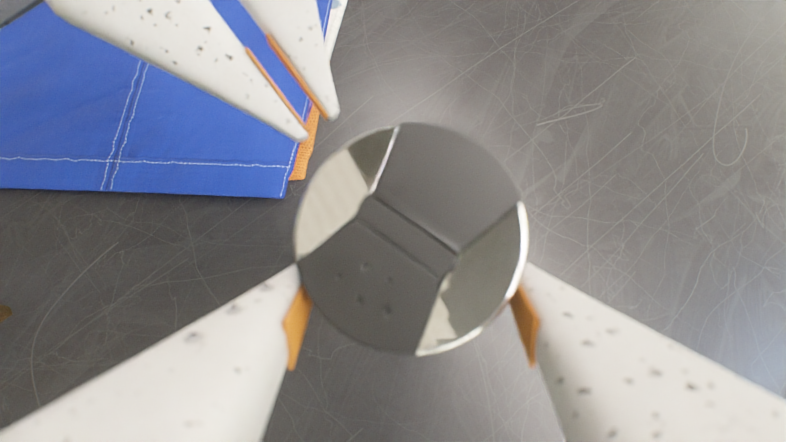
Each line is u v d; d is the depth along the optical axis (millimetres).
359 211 105
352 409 260
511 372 265
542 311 95
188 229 302
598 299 278
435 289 99
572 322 88
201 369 75
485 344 271
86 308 285
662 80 331
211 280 289
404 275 100
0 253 300
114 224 305
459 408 259
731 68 333
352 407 261
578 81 333
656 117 320
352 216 105
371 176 106
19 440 60
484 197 102
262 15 146
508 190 102
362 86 337
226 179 305
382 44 350
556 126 320
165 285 289
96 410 66
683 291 278
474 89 333
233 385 73
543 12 356
